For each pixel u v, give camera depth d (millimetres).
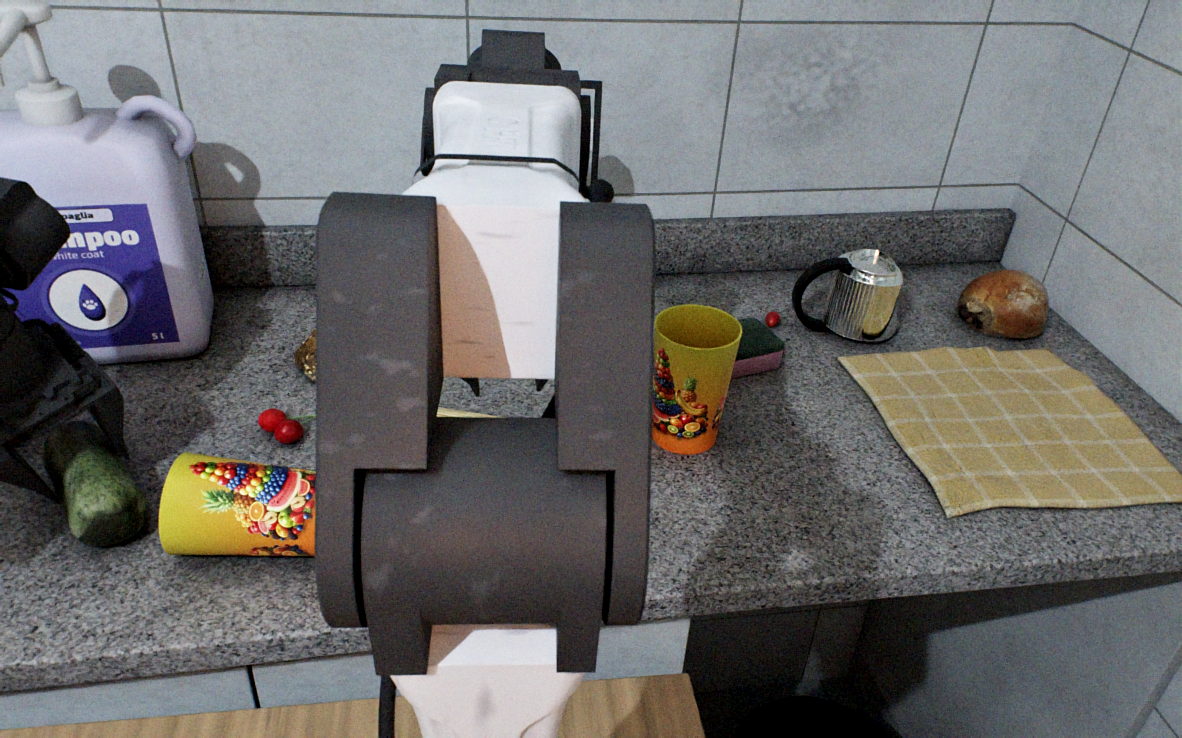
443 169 309
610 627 798
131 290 924
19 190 681
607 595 275
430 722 316
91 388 741
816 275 1064
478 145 331
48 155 844
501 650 294
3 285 697
